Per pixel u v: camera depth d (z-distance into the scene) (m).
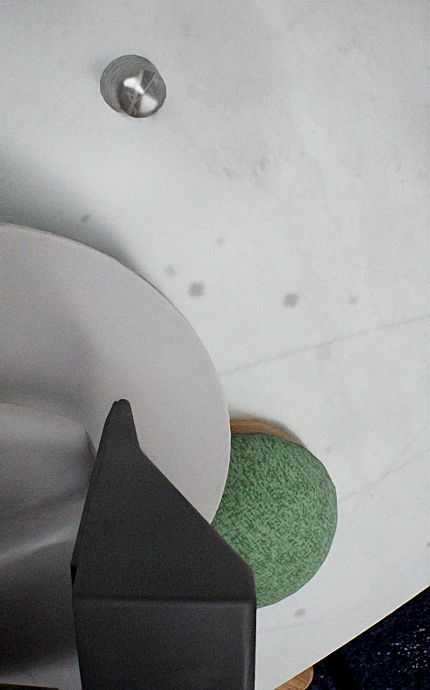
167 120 0.234
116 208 0.242
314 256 0.266
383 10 0.234
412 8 0.236
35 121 0.223
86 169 0.234
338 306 0.277
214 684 0.088
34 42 0.213
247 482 0.255
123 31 0.218
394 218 0.267
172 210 0.246
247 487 0.254
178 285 0.258
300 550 0.263
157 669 0.087
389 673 1.639
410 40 0.241
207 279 0.260
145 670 0.087
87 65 0.220
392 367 0.294
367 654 1.584
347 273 0.272
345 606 0.346
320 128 0.247
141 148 0.235
